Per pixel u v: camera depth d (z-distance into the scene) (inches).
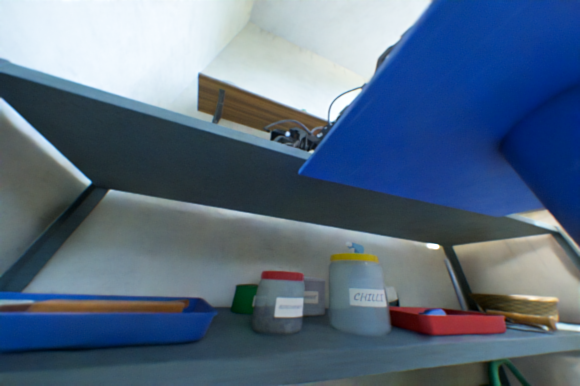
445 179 11.02
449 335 12.43
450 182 11.29
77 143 14.04
